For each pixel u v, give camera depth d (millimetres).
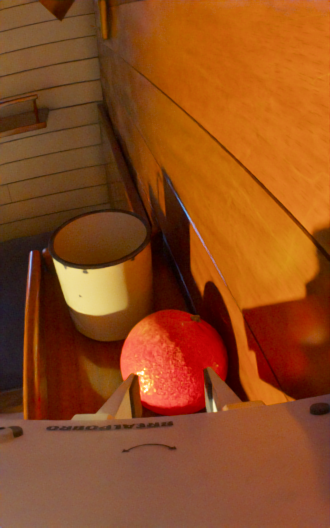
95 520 60
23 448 93
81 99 1108
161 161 398
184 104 270
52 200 1279
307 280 149
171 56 275
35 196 1254
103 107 1082
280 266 172
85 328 350
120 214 368
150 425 108
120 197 772
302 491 62
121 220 371
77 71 1054
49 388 317
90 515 61
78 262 383
